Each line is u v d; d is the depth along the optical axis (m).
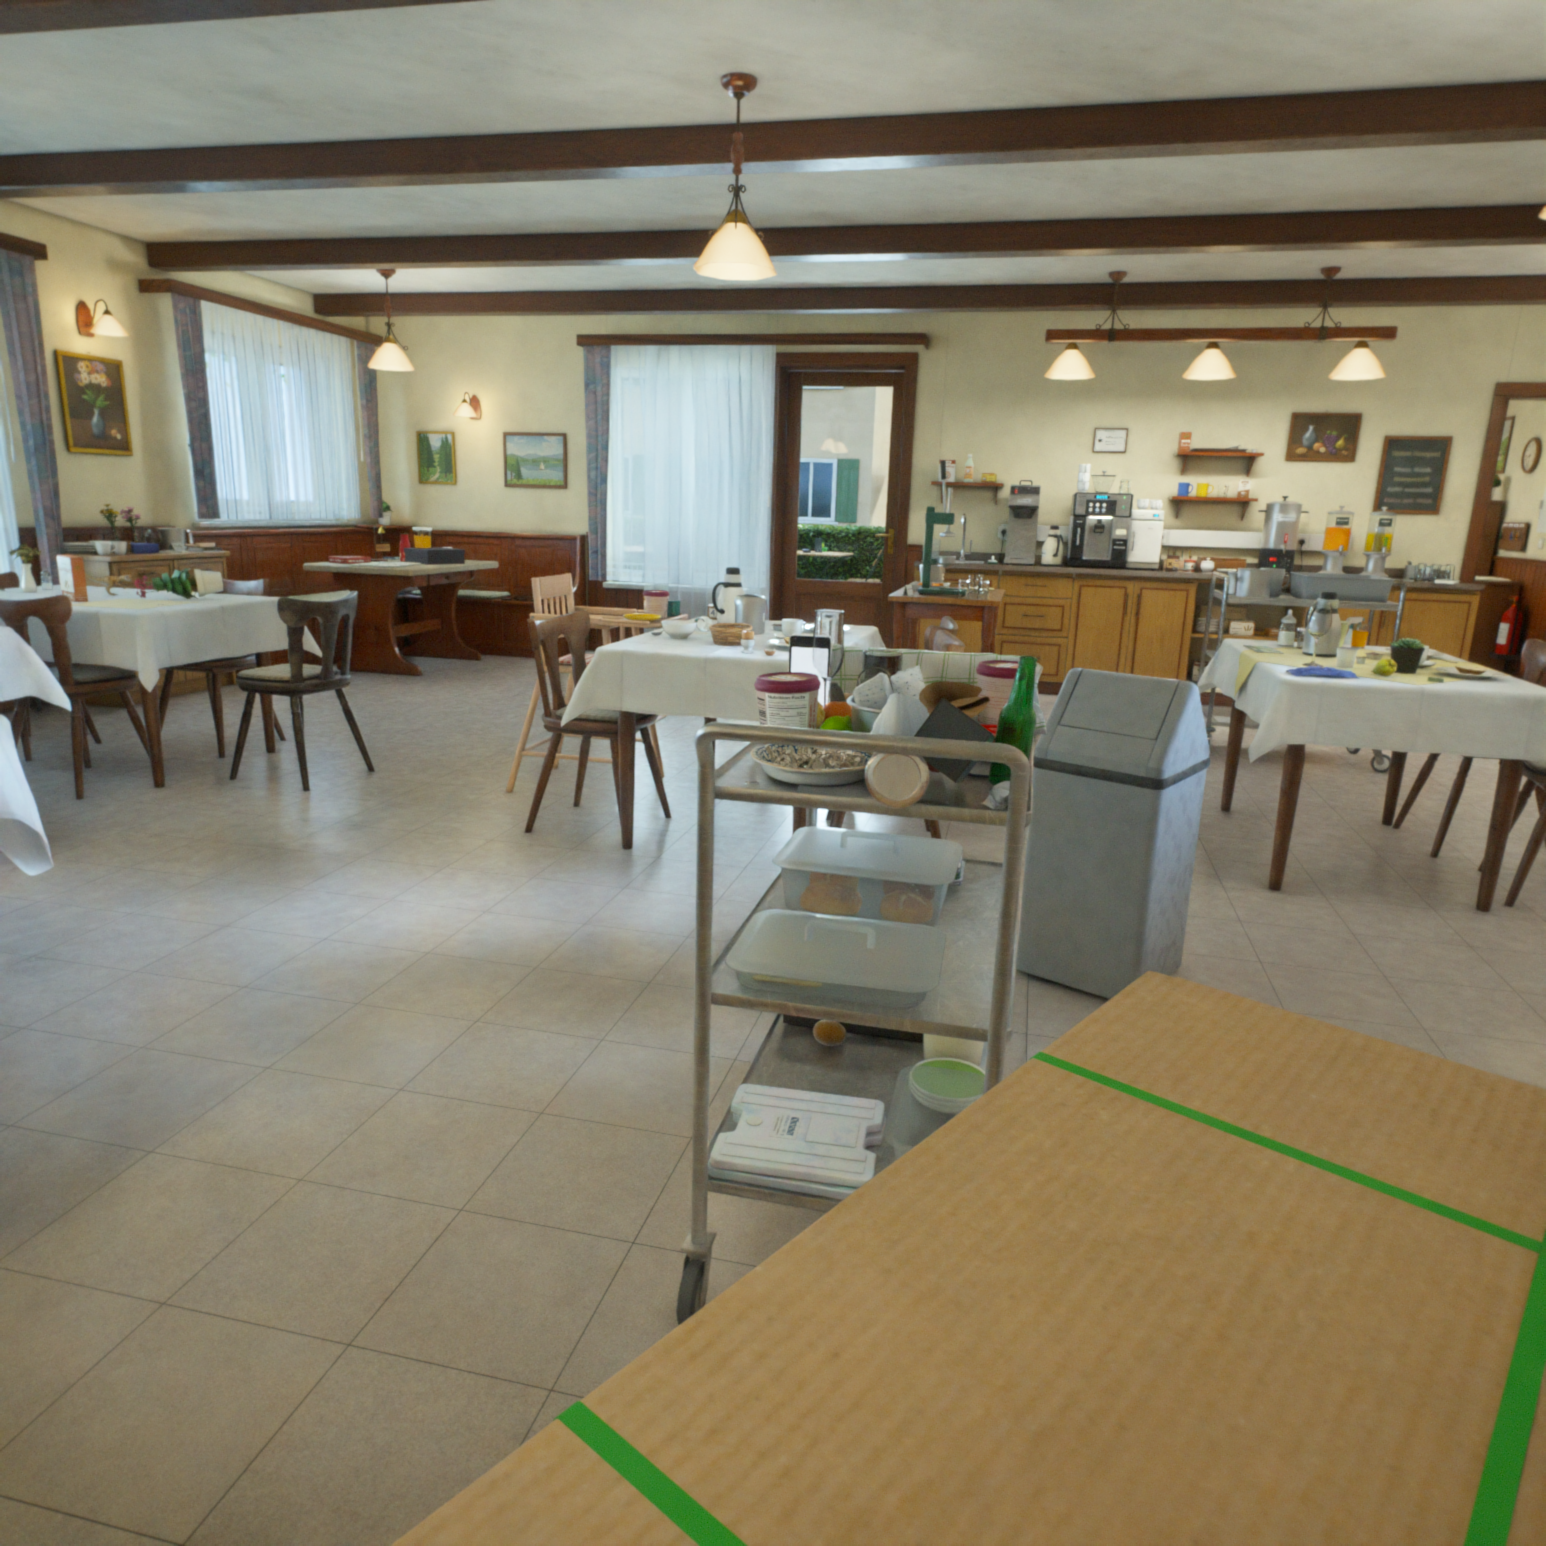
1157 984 0.991
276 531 7.841
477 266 6.314
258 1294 1.724
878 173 4.785
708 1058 1.608
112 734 5.537
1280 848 3.709
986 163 4.159
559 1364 1.602
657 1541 0.447
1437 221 5.080
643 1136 2.180
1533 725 3.378
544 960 2.994
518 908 3.367
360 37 3.544
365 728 5.866
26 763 4.916
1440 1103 0.803
